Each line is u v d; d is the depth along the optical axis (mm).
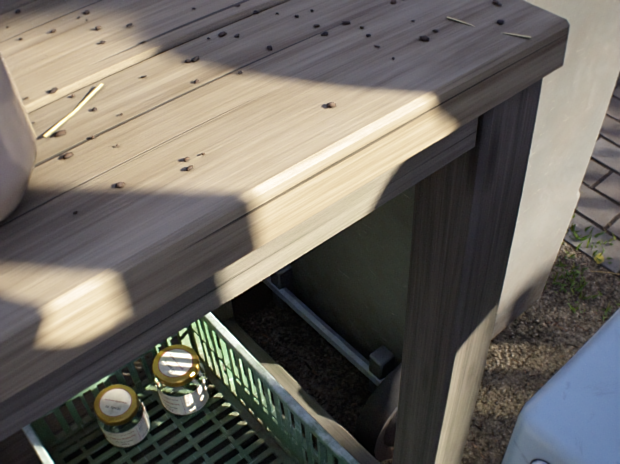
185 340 1069
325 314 1233
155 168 316
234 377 998
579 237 1469
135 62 394
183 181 309
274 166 313
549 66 416
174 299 325
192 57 389
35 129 346
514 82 397
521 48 385
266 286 1348
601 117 1028
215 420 1022
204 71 376
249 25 413
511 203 502
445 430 679
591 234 1454
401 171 394
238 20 426
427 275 555
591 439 243
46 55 404
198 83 368
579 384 261
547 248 1171
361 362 1140
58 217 295
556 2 746
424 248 540
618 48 935
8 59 405
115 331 288
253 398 973
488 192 468
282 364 1278
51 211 298
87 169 319
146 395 1057
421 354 622
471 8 419
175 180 309
